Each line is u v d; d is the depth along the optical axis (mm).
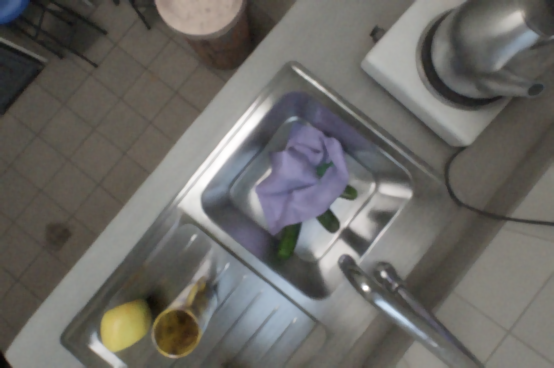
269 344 449
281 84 461
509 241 378
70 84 1372
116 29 1386
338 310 445
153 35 1385
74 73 1375
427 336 190
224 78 1376
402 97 425
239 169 569
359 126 459
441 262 452
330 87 462
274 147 609
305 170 509
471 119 400
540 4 266
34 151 1357
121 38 1387
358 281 200
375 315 444
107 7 1391
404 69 403
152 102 1370
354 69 465
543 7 265
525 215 385
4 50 1191
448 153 460
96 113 1366
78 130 1362
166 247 455
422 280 450
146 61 1379
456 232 454
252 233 531
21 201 1346
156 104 1369
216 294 452
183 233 456
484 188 457
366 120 457
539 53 290
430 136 461
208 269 454
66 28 1385
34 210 1344
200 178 454
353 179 607
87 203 1346
